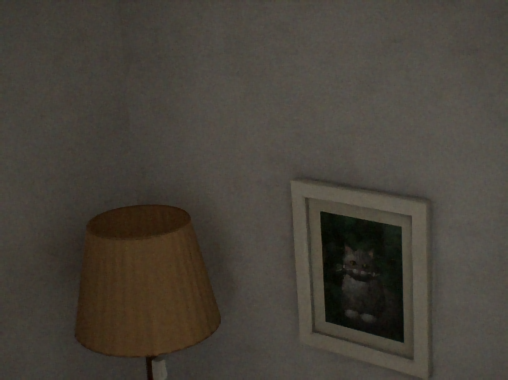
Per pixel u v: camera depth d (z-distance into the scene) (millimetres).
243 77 2117
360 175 1995
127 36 2304
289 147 2090
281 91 2063
